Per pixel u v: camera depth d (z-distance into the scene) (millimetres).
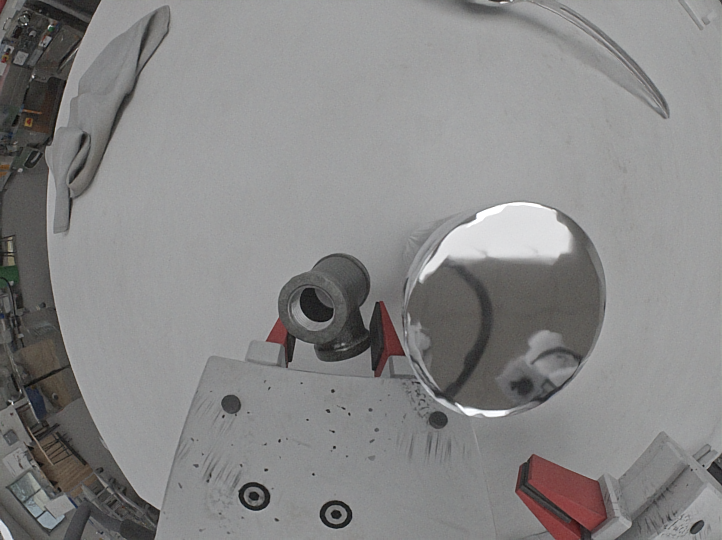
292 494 51
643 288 133
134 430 242
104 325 217
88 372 247
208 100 164
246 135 163
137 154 180
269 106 158
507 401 51
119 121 180
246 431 62
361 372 173
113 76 175
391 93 147
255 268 174
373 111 150
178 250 183
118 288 203
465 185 148
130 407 232
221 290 181
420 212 155
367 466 61
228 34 154
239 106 161
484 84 137
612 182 130
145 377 214
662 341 133
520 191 143
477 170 146
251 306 179
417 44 138
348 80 149
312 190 162
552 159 137
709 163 95
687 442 126
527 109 134
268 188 166
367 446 66
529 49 125
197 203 175
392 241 159
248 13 149
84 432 1861
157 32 155
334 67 149
